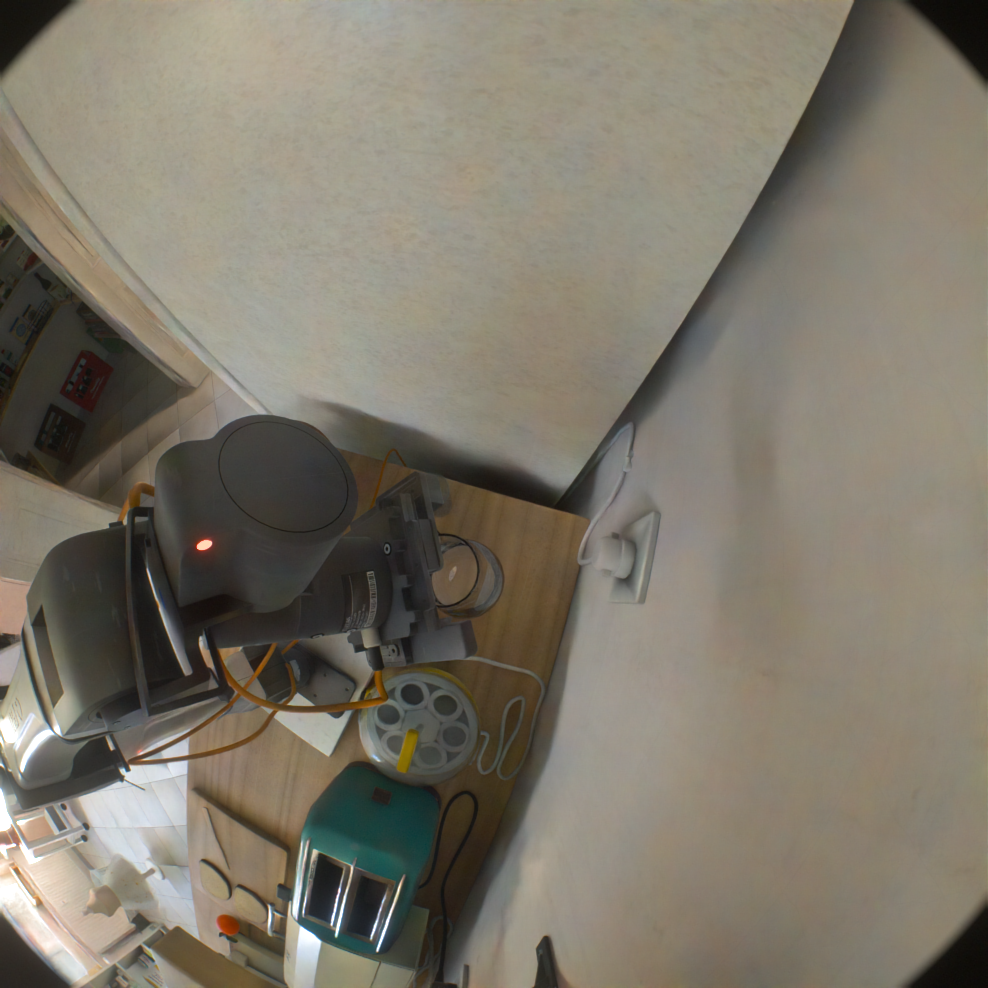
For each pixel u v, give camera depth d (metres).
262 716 0.465
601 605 0.392
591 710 0.305
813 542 0.113
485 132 0.120
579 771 0.267
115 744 0.141
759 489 0.163
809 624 0.102
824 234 0.105
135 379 1.717
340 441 0.698
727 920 0.052
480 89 0.097
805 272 0.128
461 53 0.079
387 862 0.263
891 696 0.051
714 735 0.131
